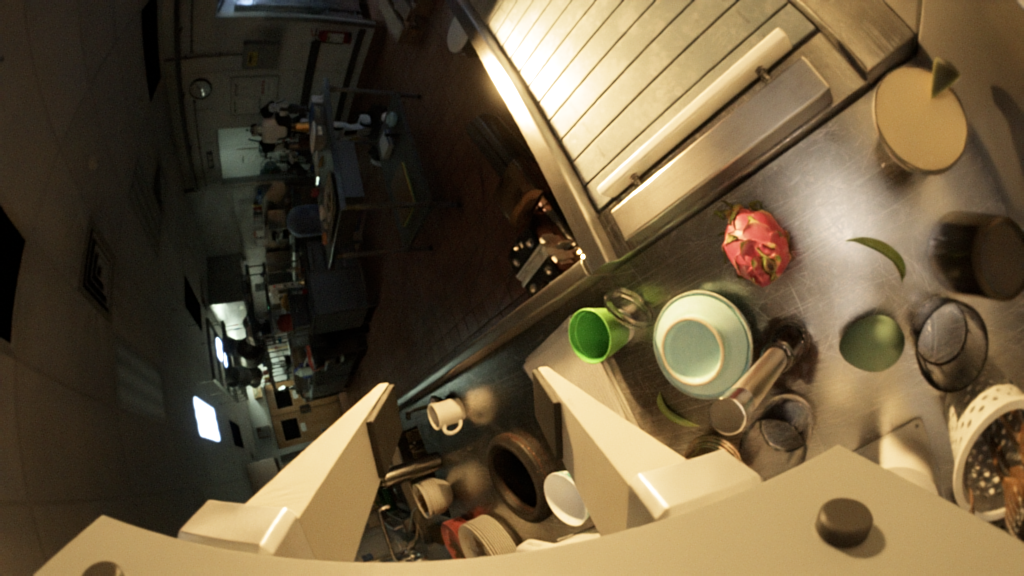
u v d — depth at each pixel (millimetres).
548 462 779
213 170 4150
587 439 72
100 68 1014
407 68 3070
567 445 90
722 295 426
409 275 3596
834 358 312
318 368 5455
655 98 426
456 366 969
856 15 171
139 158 2114
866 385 279
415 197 2618
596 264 534
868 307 273
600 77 488
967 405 138
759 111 288
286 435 12489
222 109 3363
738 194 384
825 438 321
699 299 403
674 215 433
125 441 1474
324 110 2299
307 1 3375
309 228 4487
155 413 2160
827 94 229
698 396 422
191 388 3496
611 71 470
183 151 3526
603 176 527
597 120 512
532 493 949
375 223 4322
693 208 420
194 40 2306
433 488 1234
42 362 731
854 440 289
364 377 6181
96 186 1345
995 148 92
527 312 688
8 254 490
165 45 2105
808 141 296
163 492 1819
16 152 433
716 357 380
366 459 83
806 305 336
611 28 447
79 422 972
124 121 1639
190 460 2736
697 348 399
